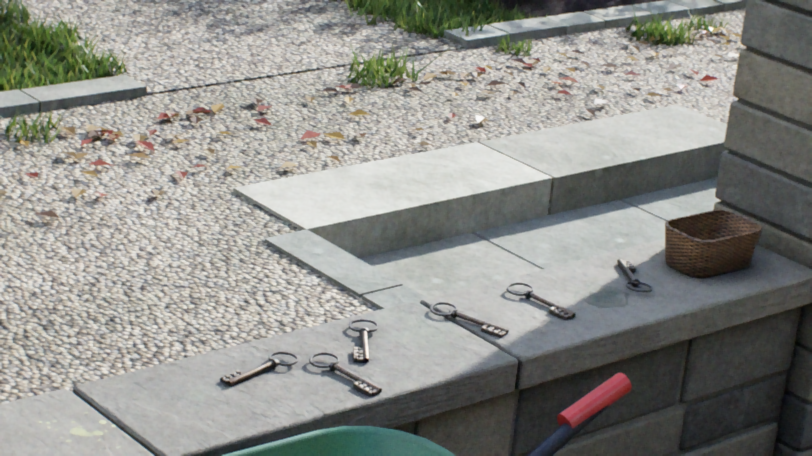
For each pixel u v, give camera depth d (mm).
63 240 4473
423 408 2919
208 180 4924
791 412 3604
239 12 6375
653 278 3384
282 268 4443
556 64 6187
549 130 5527
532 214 5161
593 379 3212
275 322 4166
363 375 2918
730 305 3337
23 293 4181
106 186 4817
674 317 3247
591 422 3249
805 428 3591
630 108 5829
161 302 4206
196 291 4278
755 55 3534
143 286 4276
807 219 3497
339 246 4745
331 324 3078
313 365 2920
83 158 4985
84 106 5366
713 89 6096
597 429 3268
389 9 6557
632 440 3341
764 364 3512
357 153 5221
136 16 6217
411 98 5714
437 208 4920
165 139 5179
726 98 6019
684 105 5909
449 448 3034
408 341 3046
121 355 3947
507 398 3083
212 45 6000
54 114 5281
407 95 5738
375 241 4818
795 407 3594
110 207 4690
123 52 5845
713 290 3359
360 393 2861
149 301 4205
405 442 2712
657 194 5434
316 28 6286
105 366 3894
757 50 3526
